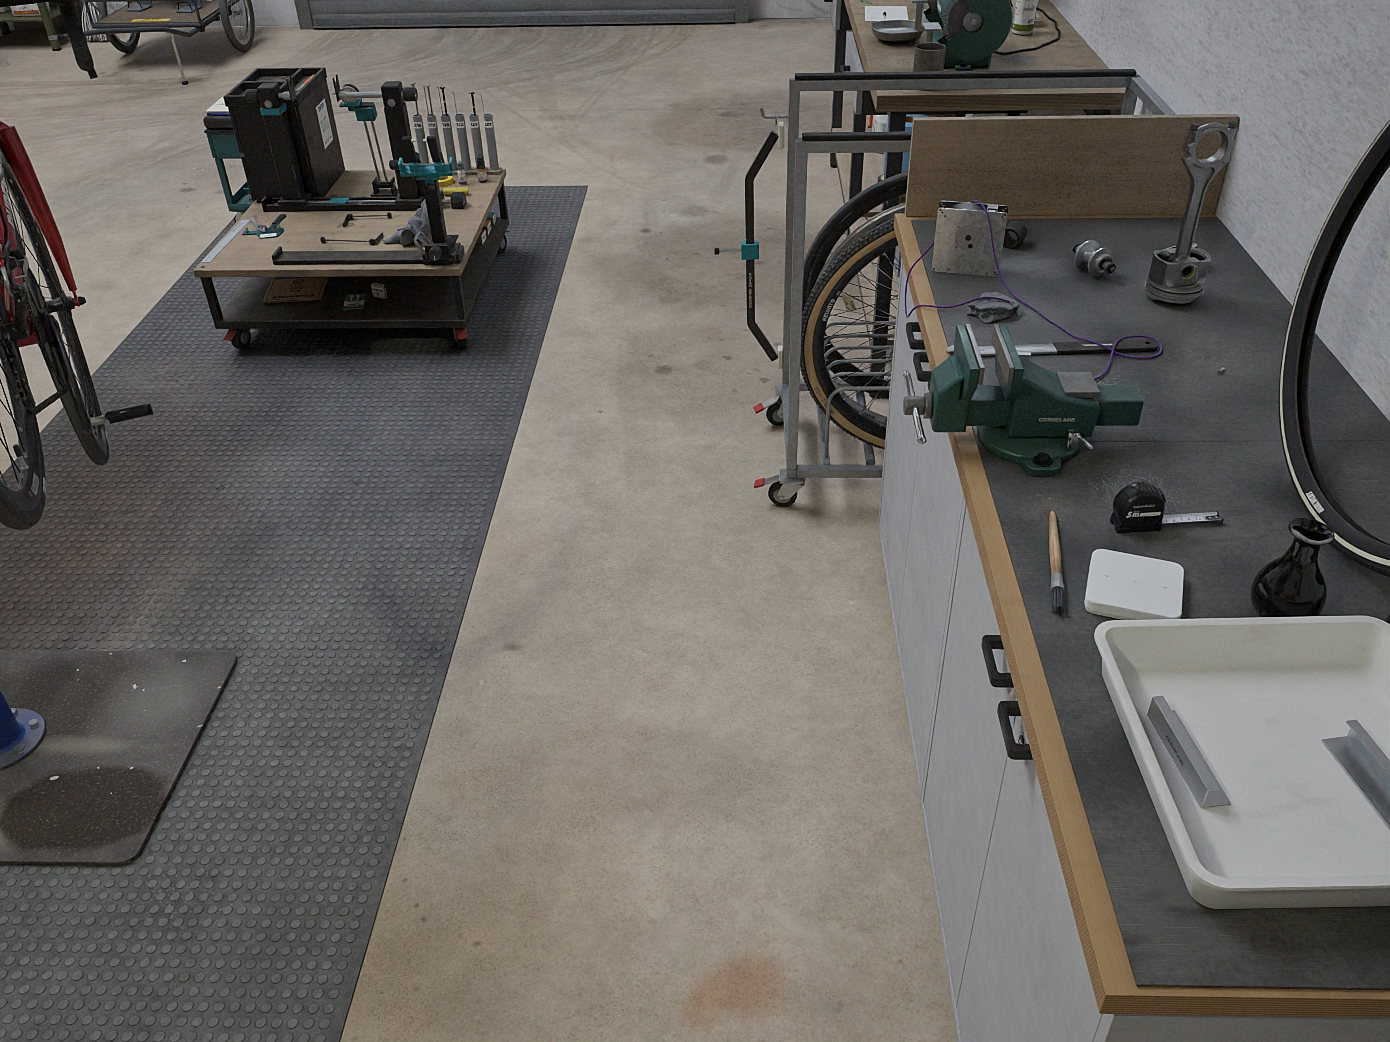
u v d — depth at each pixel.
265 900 2.058
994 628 1.523
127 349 3.732
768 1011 1.875
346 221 3.752
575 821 2.188
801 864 2.100
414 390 3.483
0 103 5.889
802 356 2.741
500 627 2.630
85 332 3.839
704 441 3.234
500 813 2.207
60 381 1.871
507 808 2.216
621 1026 1.859
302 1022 1.872
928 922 2.000
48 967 1.961
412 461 3.177
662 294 3.981
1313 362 1.838
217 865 2.121
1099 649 1.243
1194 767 1.141
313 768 2.302
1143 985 0.992
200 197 4.793
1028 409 1.606
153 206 4.724
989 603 1.554
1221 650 1.283
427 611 2.674
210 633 2.629
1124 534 1.493
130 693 2.465
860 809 2.197
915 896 2.042
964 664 1.728
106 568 2.826
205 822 2.200
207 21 6.198
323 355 3.673
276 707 2.437
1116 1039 1.052
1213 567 1.436
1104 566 1.410
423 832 2.174
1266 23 2.106
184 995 1.914
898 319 2.464
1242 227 2.206
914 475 2.232
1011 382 1.555
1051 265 2.144
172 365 3.638
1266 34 2.105
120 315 3.935
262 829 2.183
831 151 2.403
